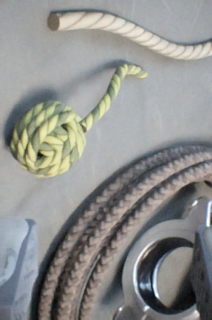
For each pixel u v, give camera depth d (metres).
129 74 0.500
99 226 0.525
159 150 0.579
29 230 0.186
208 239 0.184
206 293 0.169
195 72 0.557
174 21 0.505
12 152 0.438
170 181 0.553
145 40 0.477
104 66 0.477
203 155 0.584
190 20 0.517
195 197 0.665
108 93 0.453
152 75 0.520
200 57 0.533
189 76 0.554
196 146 0.604
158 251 0.625
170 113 0.562
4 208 0.481
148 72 0.515
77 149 0.432
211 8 0.527
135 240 0.628
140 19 0.478
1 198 0.474
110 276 0.631
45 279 0.540
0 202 0.475
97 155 0.524
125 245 0.620
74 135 0.429
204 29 0.535
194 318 0.589
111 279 0.635
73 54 0.450
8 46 0.409
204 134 0.616
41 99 0.451
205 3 0.519
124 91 0.507
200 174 0.571
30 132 0.425
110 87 0.457
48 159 0.427
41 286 0.562
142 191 0.537
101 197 0.536
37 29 0.418
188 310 0.586
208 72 0.570
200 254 0.184
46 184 0.500
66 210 0.532
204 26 0.533
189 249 0.714
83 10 0.436
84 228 0.533
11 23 0.402
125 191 0.551
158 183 0.555
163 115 0.557
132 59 0.494
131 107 0.522
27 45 0.419
